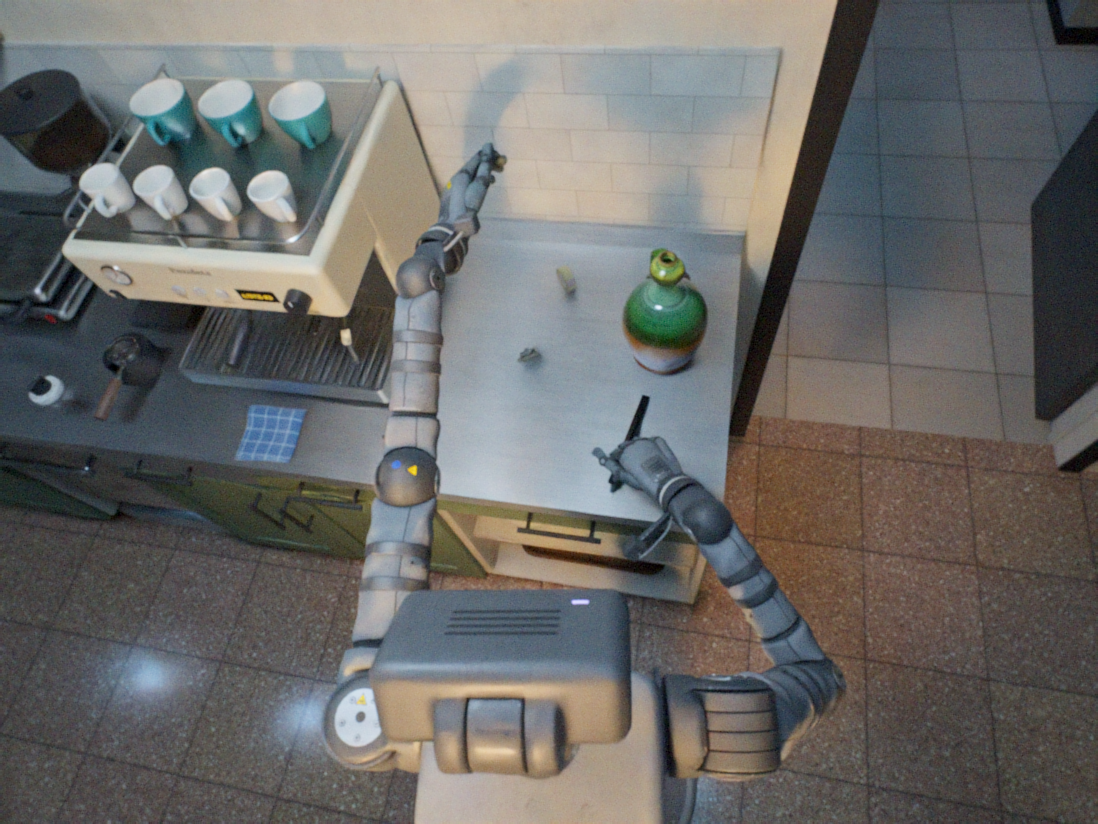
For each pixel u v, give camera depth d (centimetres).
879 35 304.4
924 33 301.7
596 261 147.8
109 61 129.3
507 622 48.3
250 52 121.8
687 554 164.1
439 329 84.9
